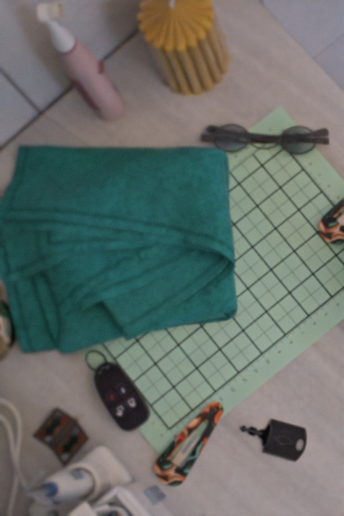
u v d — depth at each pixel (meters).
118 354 0.918
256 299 0.922
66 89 0.946
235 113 0.941
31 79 0.878
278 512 0.908
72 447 0.909
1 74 0.831
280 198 0.931
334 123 0.940
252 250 0.926
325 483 0.910
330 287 0.923
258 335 0.919
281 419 0.915
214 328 0.920
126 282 0.903
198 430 0.912
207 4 0.834
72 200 0.901
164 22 0.824
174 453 0.910
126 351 0.918
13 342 0.916
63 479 0.765
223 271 0.897
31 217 0.905
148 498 0.852
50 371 0.919
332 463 0.912
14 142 0.939
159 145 0.938
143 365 0.917
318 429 0.914
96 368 0.906
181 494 0.909
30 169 0.931
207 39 0.847
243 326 0.920
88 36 0.891
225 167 0.927
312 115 0.941
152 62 0.946
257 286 0.923
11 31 0.786
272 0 1.134
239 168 0.933
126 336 0.885
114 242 0.901
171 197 0.899
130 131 0.940
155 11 0.826
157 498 0.853
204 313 0.901
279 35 0.948
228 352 0.918
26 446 0.913
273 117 0.938
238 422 0.915
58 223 0.899
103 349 0.918
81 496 0.811
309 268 0.925
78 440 0.909
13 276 0.918
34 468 0.911
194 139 0.939
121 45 0.955
